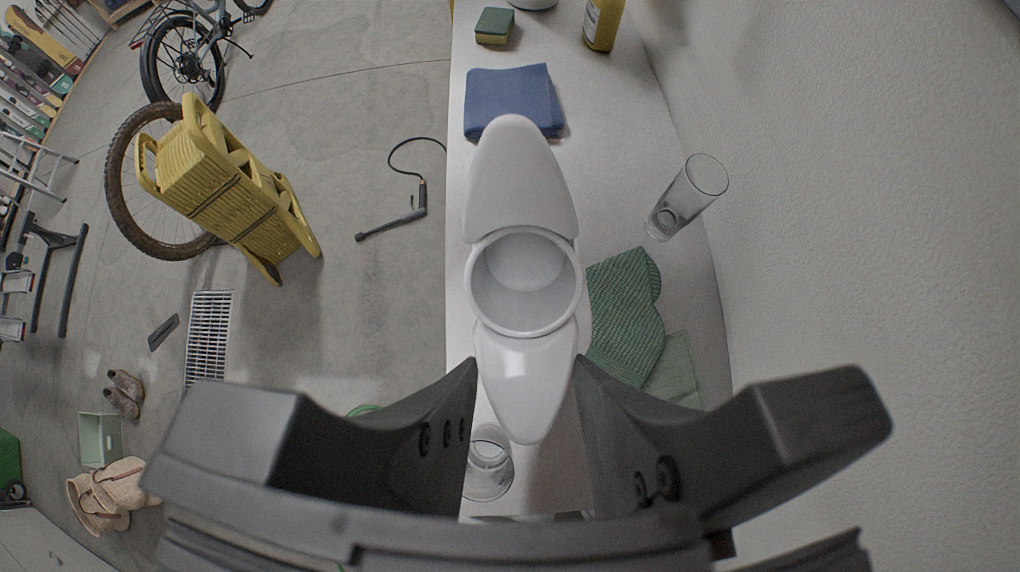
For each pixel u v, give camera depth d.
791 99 0.288
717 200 0.469
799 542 0.246
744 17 0.327
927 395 0.144
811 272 0.291
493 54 0.633
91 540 0.955
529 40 0.645
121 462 1.032
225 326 1.503
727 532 0.055
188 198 0.898
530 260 0.185
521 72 0.587
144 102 1.982
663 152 0.552
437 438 0.084
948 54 0.102
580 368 0.125
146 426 1.226
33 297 1.472
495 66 0.621
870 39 0.168
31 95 1.800
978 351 0.105
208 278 1.466
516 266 0.186
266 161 1.664
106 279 1.489
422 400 0.089
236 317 1.402
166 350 1.353
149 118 1.029
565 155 0.552
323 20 2.055
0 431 0.986
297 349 1.354
